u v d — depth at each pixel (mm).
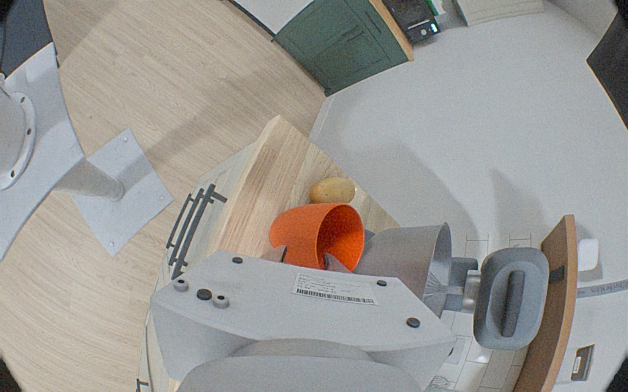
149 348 414
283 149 317
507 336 93
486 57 699
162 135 862
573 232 157
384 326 62
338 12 1026
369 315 69
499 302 127
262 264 105
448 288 238
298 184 334
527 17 467
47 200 365
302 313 66
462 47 863
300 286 88
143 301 693
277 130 311
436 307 305
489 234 455
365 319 66
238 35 1181
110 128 645
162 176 861
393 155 914
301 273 103
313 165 361
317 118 1680
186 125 959
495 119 580
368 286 98
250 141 1250
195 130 998
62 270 383
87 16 338
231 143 1157
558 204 299
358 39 1187
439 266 340
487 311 133
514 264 130
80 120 505
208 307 55
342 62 1422
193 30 932
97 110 576
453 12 997
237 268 92
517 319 94
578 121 256
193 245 397
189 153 972
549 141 368
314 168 362
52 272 328
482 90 669
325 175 381
